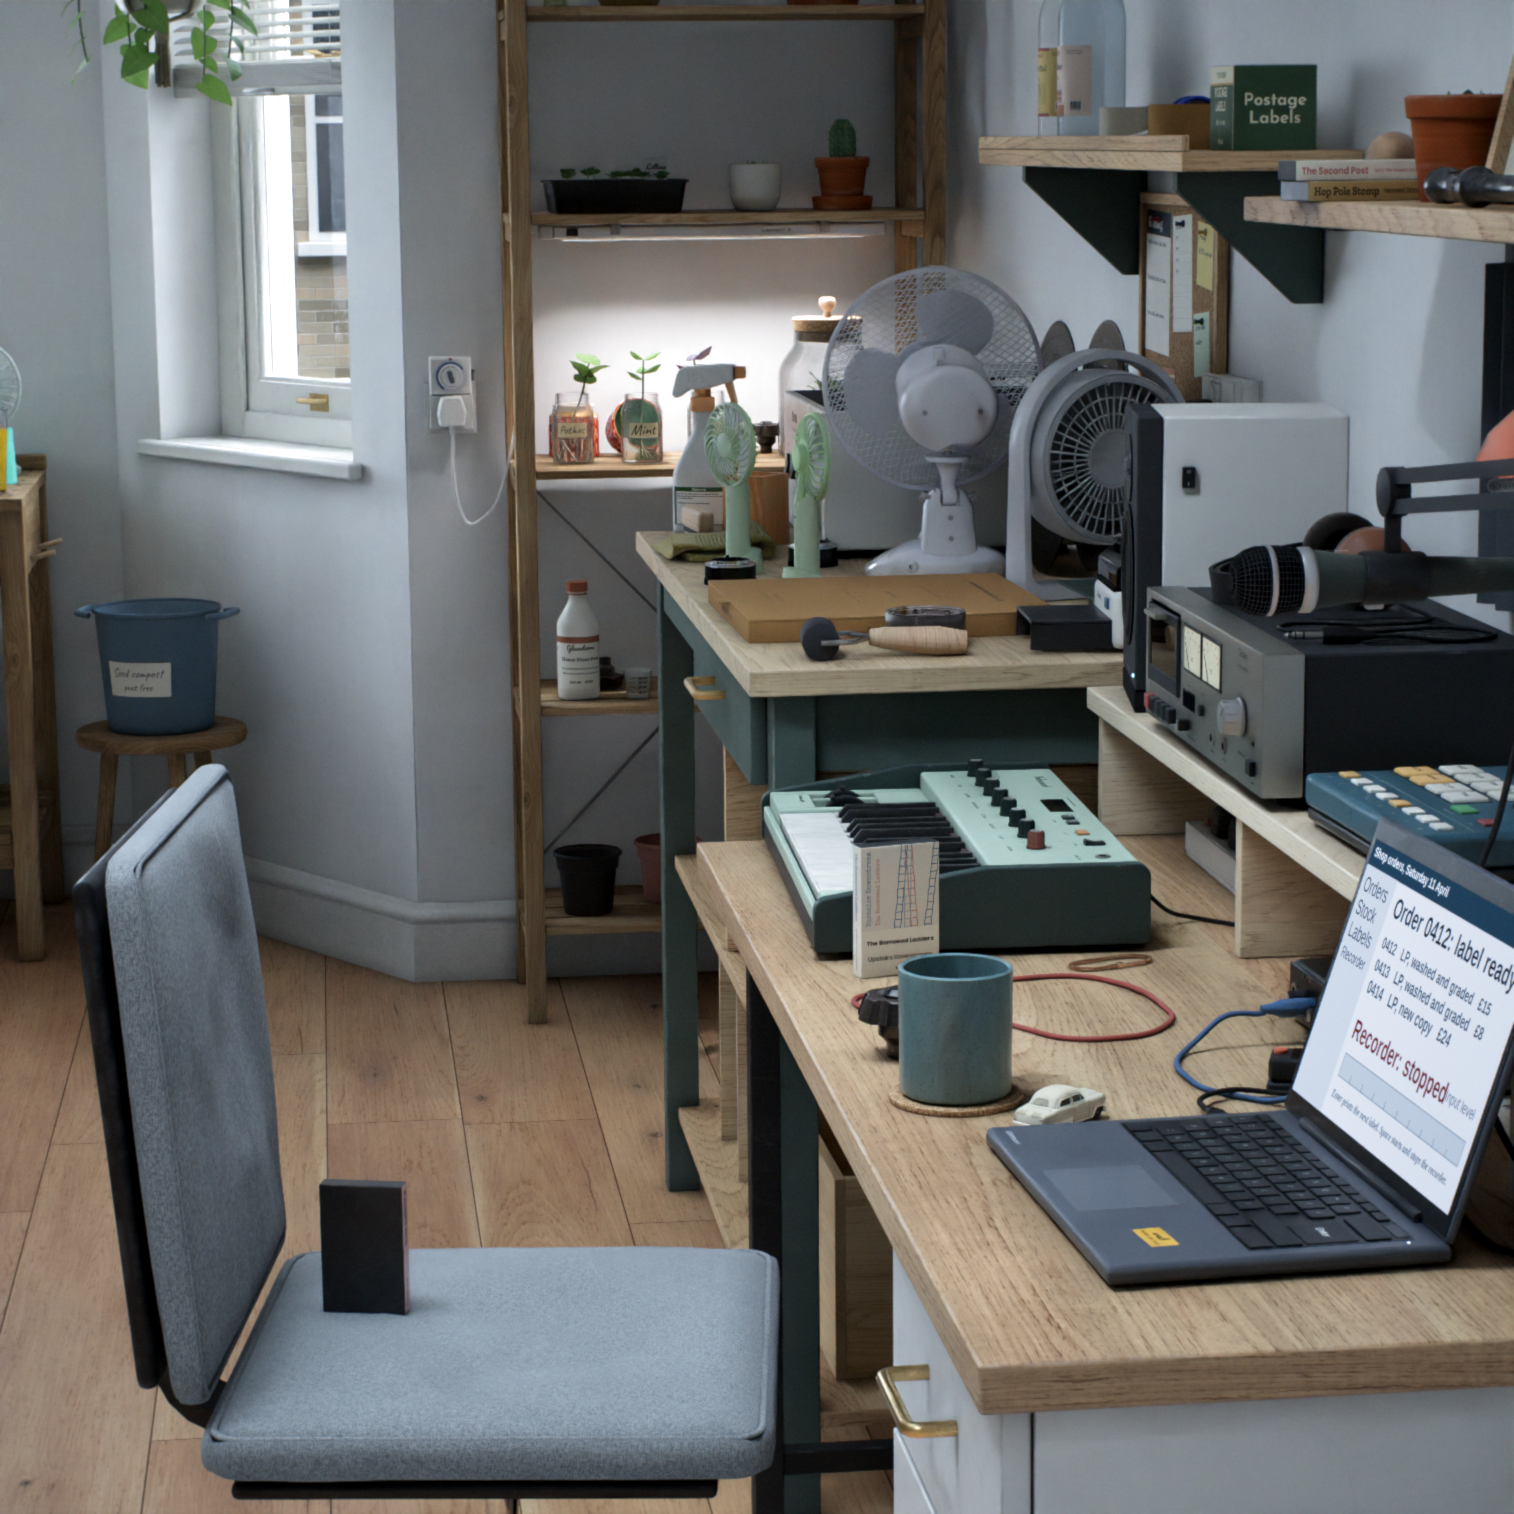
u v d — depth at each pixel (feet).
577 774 19.621
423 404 19.164
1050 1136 7.744
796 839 10.431
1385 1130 7.376
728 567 13.440
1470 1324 6.646
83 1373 13.478
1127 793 11.261
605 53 18.960
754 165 18.318
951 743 11.591
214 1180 8.955
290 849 20.605
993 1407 6.466
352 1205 9.428
